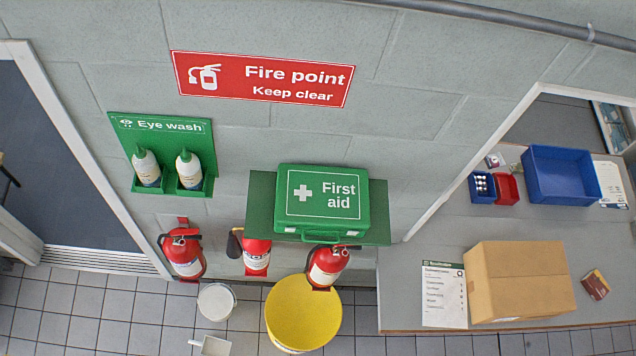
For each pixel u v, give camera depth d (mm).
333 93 1027
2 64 3285
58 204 2808
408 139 1207
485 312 1719
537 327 1850
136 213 1727
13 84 3207
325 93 1028
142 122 1130
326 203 1251
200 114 1114
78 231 2743
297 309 2200
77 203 2831
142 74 973
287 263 2287
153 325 2540
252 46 897
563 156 2280
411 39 869
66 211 2793
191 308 2621
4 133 2995
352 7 801
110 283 2619
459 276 1927
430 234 2008
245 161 1328
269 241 1689
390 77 976
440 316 1830
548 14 785
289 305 2205
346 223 1230
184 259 1703
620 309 1933
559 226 2113
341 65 940
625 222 2179
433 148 1243
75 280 2592
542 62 908
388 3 723
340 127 1158
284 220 1212
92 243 2720
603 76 931
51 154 2971
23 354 2324
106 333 2473
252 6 802
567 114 3784
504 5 776
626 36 813
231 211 1678
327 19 829
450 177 1399
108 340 2456
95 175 1403
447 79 975
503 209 2119
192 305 2630
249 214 1303
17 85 3207
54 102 1042
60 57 915
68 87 1010
